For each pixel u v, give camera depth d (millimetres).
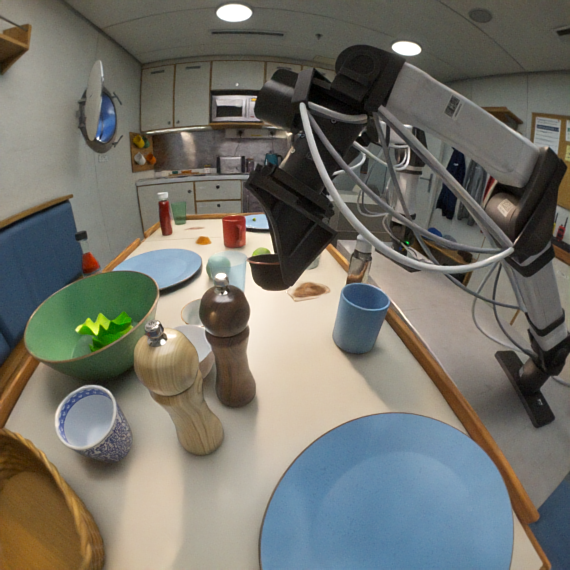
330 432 208
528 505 77
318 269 642
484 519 89
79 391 186
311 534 121
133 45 993
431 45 904
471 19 455
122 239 1628
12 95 322
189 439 189
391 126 179
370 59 149
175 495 159
